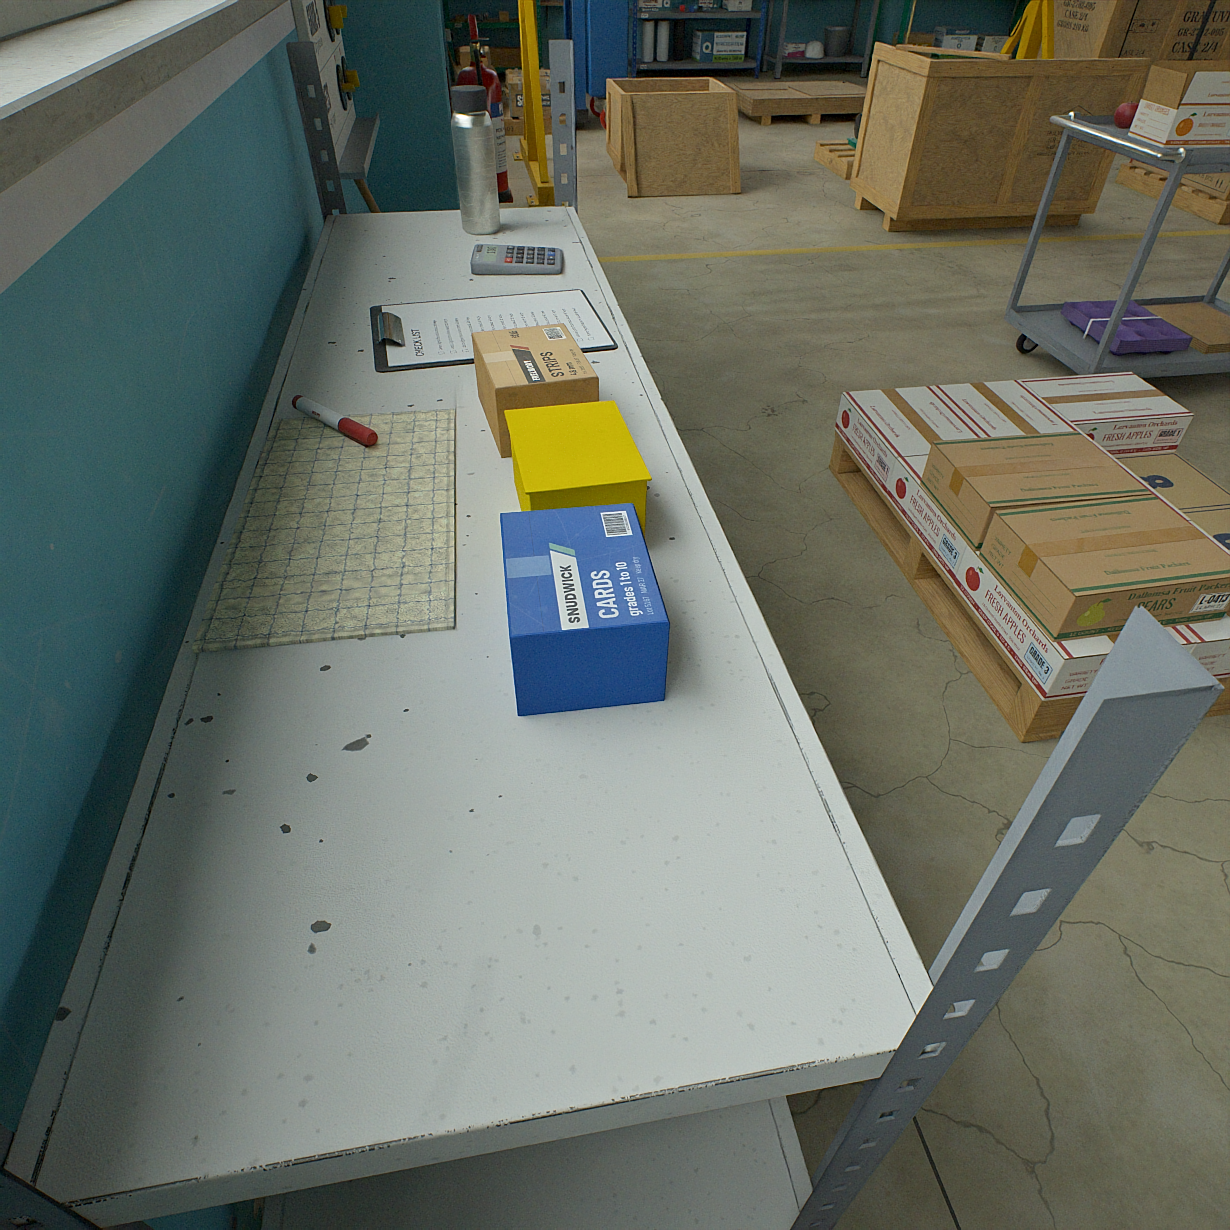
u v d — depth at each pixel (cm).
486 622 67.3
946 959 43.6
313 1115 39.8
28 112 52.0
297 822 52.4
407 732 58.2
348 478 83.0
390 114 242.5
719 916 47.9
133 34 76.7
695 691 61.6
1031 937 35.0
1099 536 173.6
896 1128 51.3
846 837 52.2
